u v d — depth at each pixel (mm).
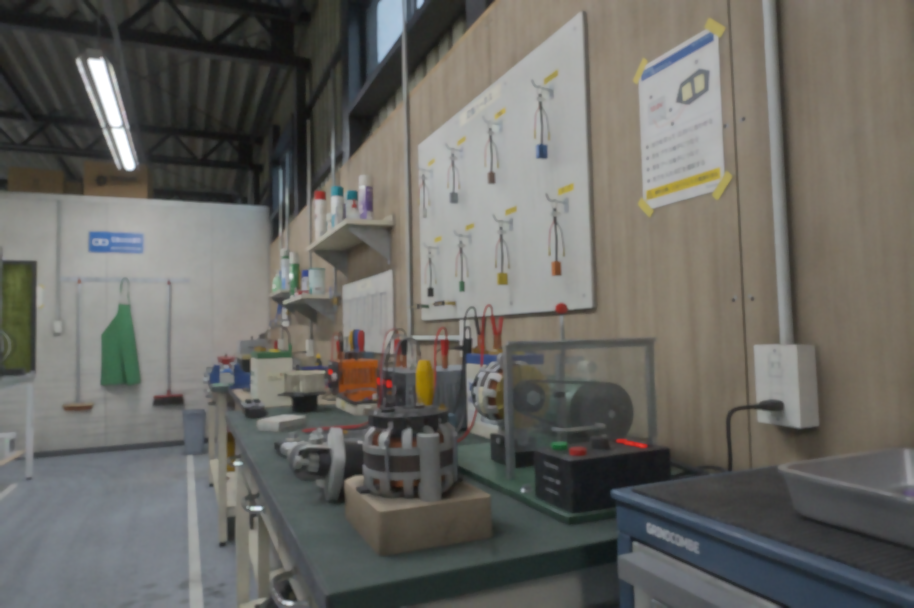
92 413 6141
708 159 1119
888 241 834
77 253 6171
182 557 3154
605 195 1396
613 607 851
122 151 5377
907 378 812
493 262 1876
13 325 5081
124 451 6180
